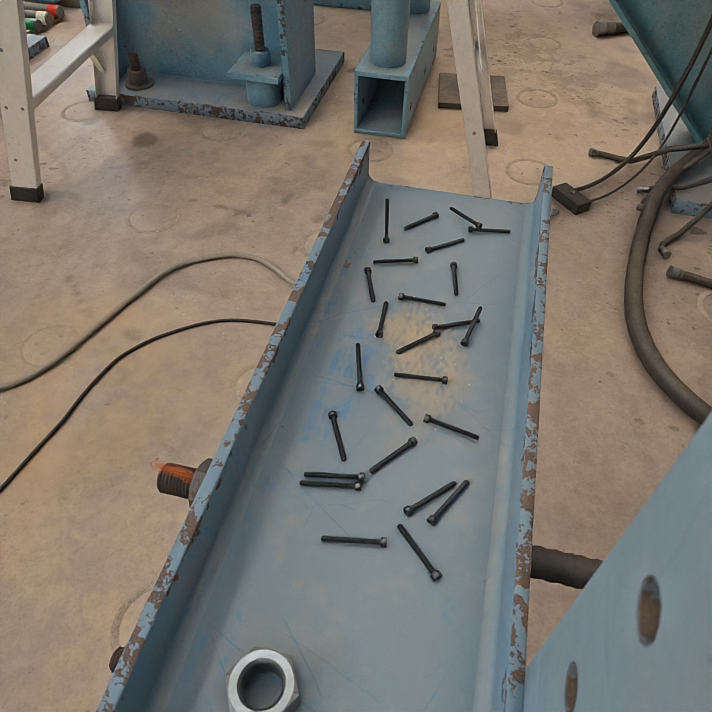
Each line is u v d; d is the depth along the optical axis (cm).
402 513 53.2
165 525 109.4
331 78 225.6
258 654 43.1
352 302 71.0
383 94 218.2
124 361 135.1
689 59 178.2
